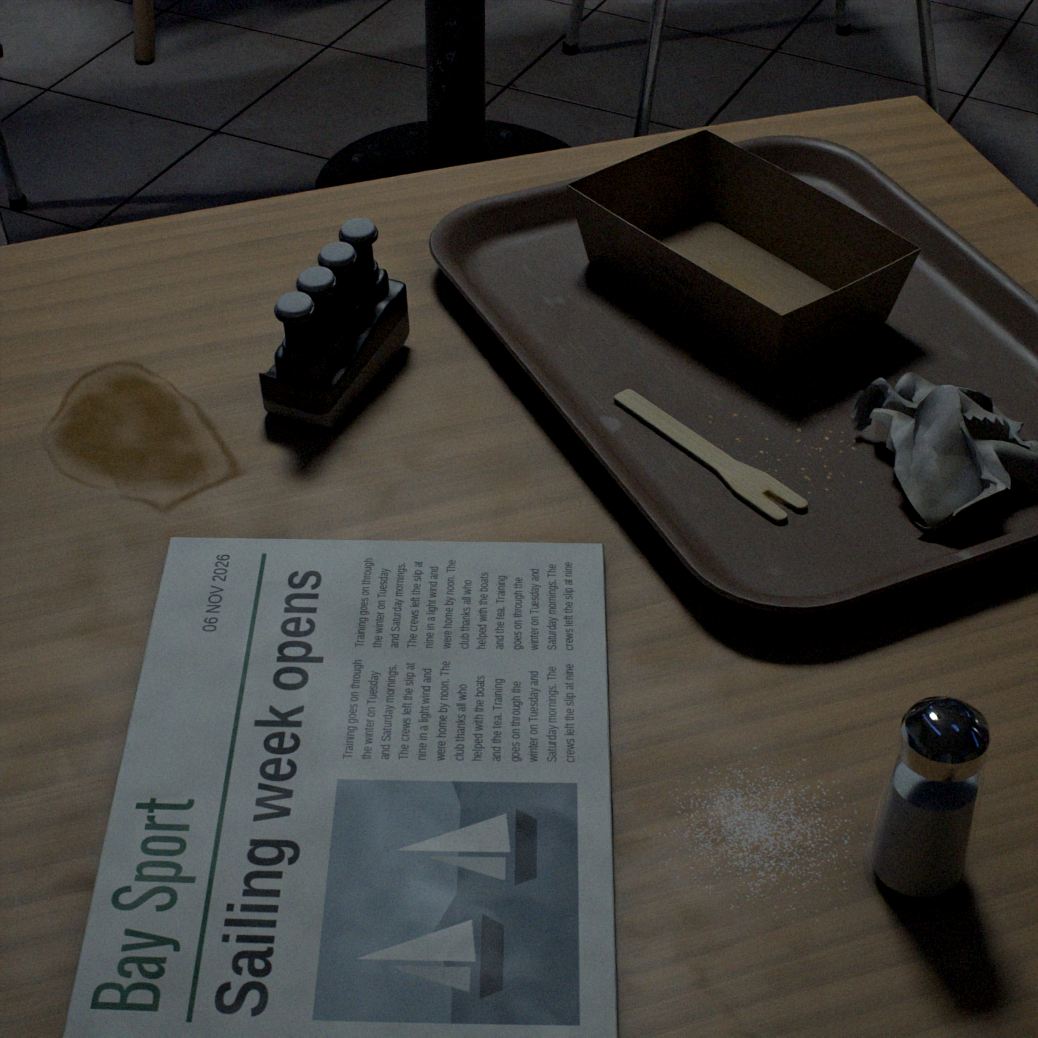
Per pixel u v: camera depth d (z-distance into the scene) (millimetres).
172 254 1121
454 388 1021
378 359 1020
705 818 793
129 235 1137
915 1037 708
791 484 956
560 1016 708
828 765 816
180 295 1088
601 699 836
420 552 909
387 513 942
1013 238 1144
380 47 2984
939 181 1195
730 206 1133
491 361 1040
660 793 803
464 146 2565
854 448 975
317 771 802
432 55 2495
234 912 744
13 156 2721
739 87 2893
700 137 1132
